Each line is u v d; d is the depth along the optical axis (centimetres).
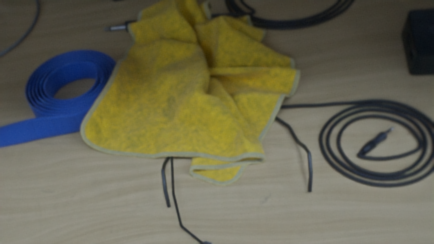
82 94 50.8
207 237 40.9
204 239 40.9
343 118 46.8
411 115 46.0
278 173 44.2
